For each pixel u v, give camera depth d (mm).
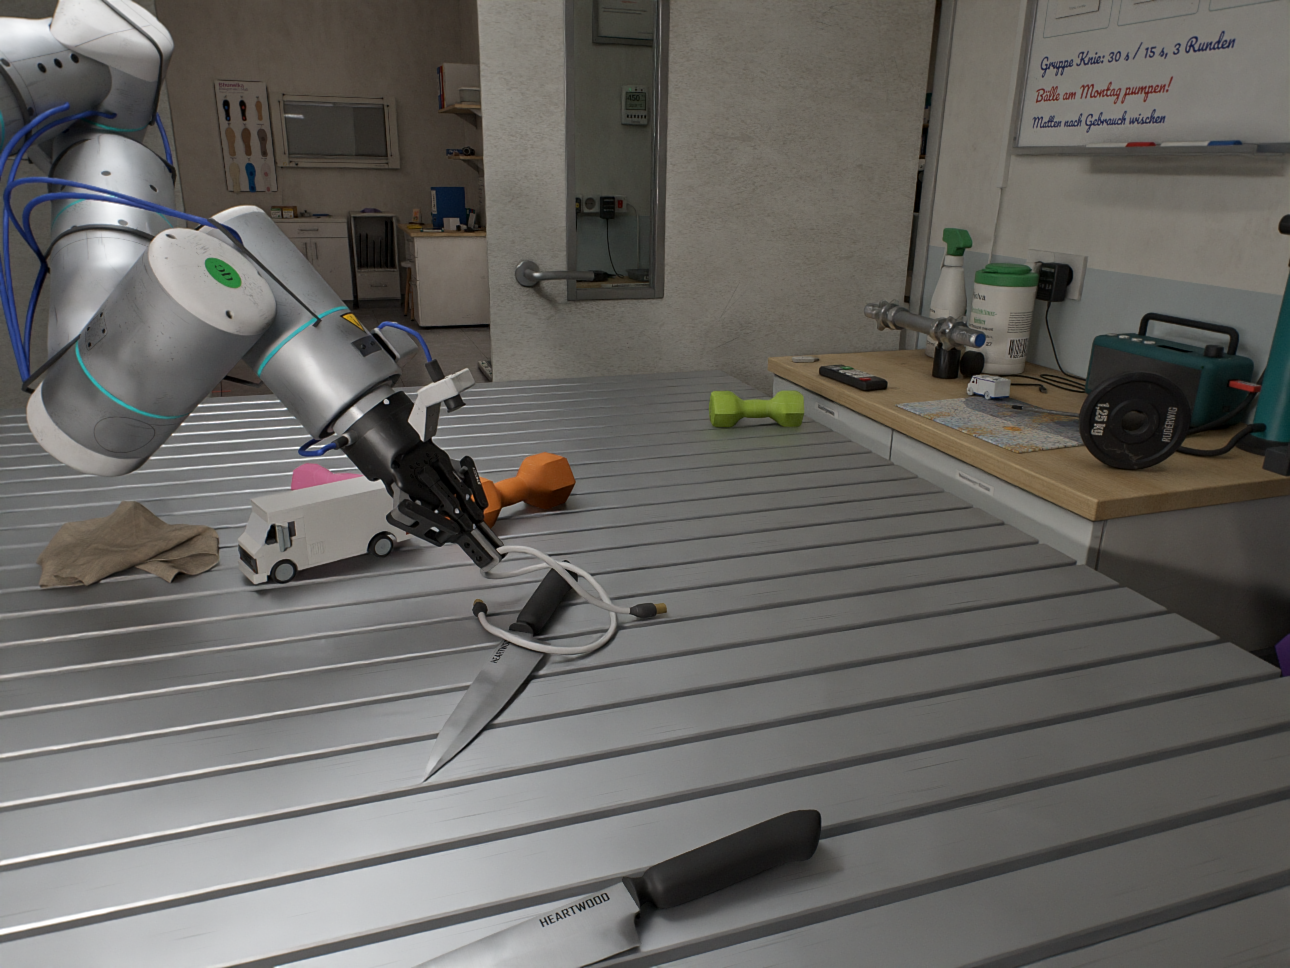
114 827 581
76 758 646
